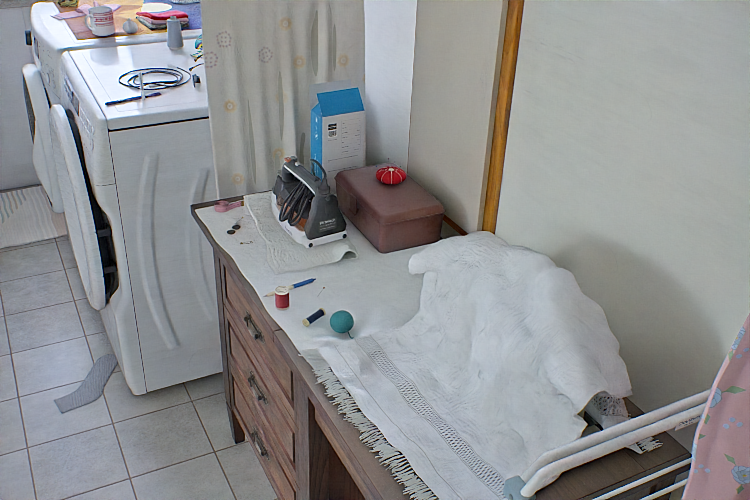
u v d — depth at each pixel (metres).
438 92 2.013
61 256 3.316
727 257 1.340
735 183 1.295
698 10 1.290
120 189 2.188
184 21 2.875
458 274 1.467
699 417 1.087
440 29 1.943
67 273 3.202
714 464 0.764
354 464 1.351
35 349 2.766
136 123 2.119
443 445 1.359
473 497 1.262
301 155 2.316
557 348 1.254
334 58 2.235
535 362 1.280
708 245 1.372
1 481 2.240
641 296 1.549
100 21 2.699
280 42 2.141
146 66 2.478
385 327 1.665
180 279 2.412
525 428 1.318
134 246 2.289
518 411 1.326
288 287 1.772
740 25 1.226
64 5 3.068
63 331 2.862
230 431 2.443
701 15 1.287
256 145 2.236
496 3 1.718
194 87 2.309
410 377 1.505
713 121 1.309
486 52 1.789
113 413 2.497
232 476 2.283
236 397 2.211
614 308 1.628
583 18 1.535
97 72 2.412
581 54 1.561
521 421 1.324
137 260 2.315
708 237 1.368
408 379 1.499
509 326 1.340
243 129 2.192
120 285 2.361
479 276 1.432
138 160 2.172
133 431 2.430
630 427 1.057
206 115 2.201
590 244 1.655
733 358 0.682
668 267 1.468
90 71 2.422
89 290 2.526
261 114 2.196
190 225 2.336
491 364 1.377
